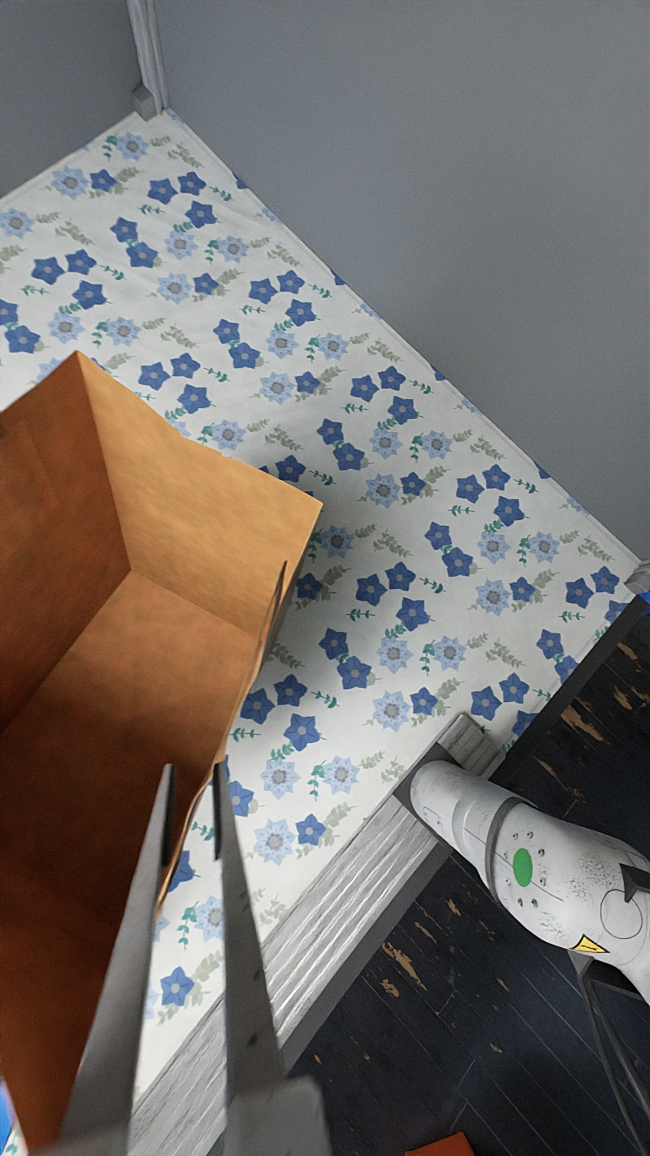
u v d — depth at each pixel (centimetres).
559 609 78.8
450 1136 128.0
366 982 132.1
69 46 75.0
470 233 63.2
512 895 40.4
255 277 84.2
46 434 27.6
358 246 78.0
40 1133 14.9
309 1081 7.7
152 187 85.1
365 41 57.8
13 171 80.1
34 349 77.3
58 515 32.5
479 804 50.2
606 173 49.8
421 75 55.7
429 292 74.2
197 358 80.1
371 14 55.7
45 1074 16.8
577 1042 135.5
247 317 82.6
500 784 72.8
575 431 72.9
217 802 13.8
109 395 28.2
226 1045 8.9
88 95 80.7
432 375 84.4
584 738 151.3
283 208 84.3
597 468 74.9
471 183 59.1
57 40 73.6
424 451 81.5
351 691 72.7
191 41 75.8
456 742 70.0
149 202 84.5
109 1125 7.2
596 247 54.4
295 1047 63.8
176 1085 59.4
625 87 45.3
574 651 77.7
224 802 13.7
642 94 44.8
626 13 42.7
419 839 66.9
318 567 75.7
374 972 132.8
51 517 31.7
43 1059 17.2
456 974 134.9
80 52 76.4
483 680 75.2
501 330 69.8
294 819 68.4
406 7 53.0
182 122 88.2
